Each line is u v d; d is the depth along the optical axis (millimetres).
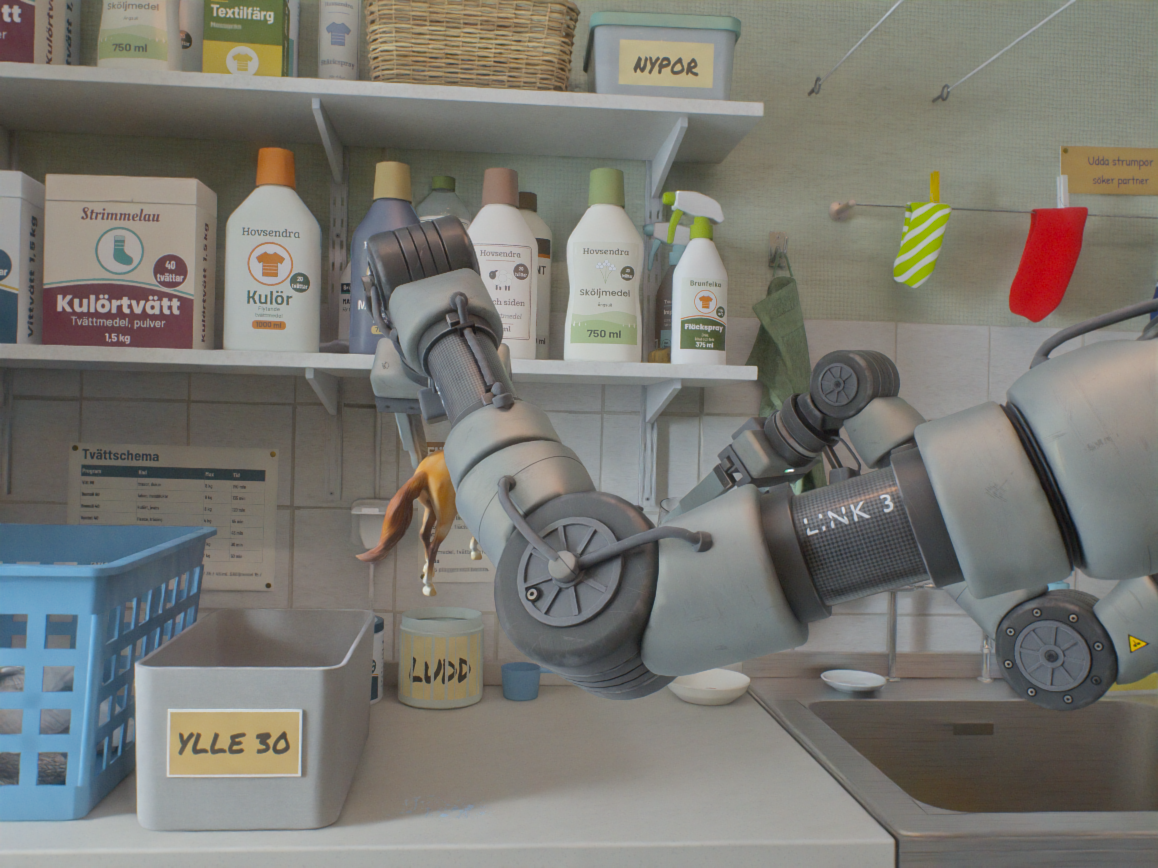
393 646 1505
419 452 924
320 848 887
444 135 1416
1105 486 429
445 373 660
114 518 1466
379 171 1292
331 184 1481
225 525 1480
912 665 1558
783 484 540
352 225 1498
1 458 1441
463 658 1330
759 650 506
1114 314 484
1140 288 1607
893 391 1015
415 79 1311
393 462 1504
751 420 1091
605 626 504
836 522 490
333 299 1481
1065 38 1595
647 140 1416
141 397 1471
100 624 913
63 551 1236
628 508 531
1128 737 1450
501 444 598
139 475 1469
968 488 456
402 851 892
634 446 1535
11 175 1241
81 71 1222
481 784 1050
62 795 924
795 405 1047
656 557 513
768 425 1067
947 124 1578
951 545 469
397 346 784
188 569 1182
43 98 1294
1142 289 1608
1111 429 430
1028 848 943
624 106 1280
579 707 1350
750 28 1550
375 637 1335
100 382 1466
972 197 1582
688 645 504
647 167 1521
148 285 1256
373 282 734
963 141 1581
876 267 1569
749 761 1145
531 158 1522
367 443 1500
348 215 1498
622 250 1306
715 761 1142
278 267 1268
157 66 1265
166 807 906
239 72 1286
